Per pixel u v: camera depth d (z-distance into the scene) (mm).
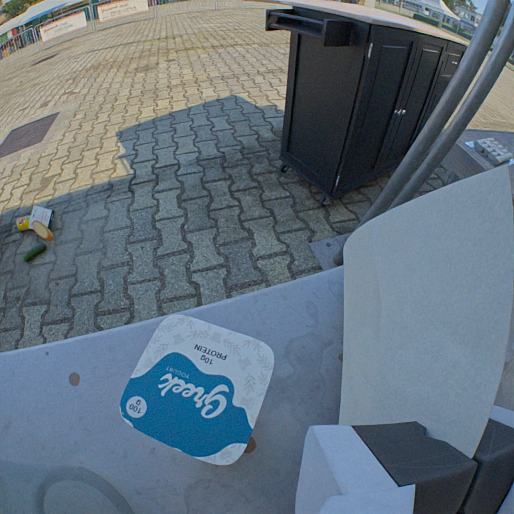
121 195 1461
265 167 1595
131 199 1441
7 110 2719
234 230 1302
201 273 1160
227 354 129
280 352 180
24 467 117
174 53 3374
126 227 1319
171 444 102
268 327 191
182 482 129
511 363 158
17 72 4693
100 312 1044
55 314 1025
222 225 1320
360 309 65
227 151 1698
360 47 755
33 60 5406
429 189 1527
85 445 136
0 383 152
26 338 948
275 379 169
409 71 922
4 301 1046
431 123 514
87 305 1058
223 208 1394
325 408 157
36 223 1231
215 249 1238
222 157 1662
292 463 137
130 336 185
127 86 2568
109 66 3240
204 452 100
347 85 896
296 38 951
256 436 148
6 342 925
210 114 2031
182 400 115
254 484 130
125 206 1407
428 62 951
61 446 133
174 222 1333
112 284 1122
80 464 128
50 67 4017
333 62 896
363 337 59
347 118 983
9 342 928
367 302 59
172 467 134
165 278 1144
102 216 1368
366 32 700
